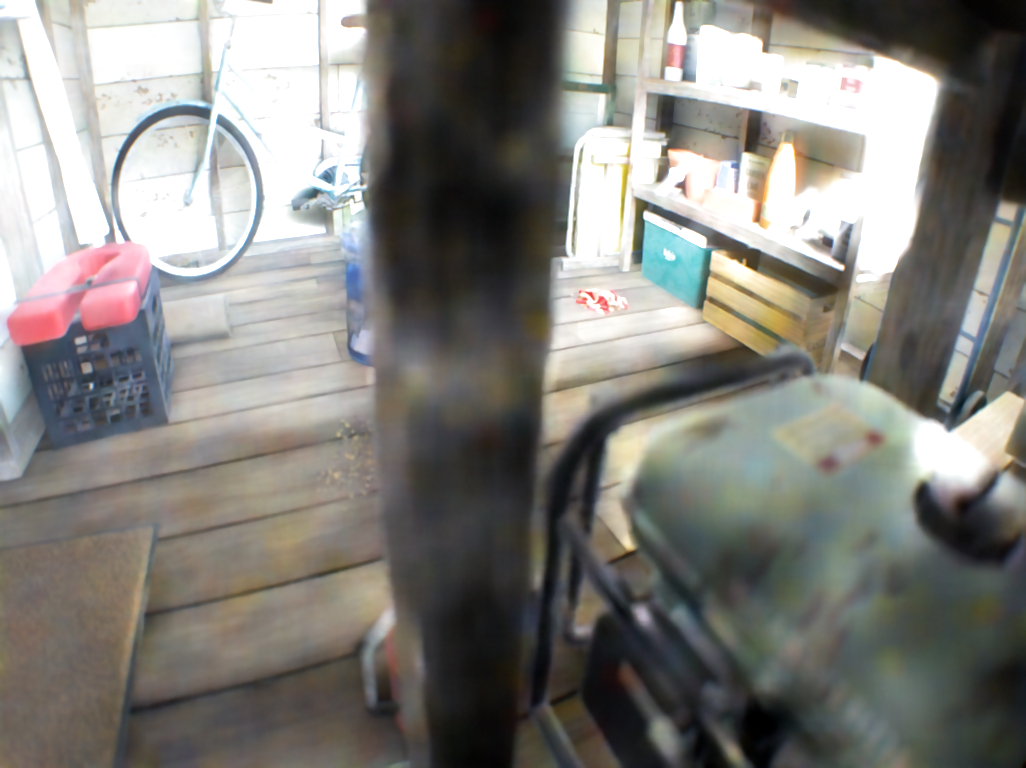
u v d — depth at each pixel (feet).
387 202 0.794
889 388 2.128
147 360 3.948
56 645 2.330
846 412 1.580
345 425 4.407
